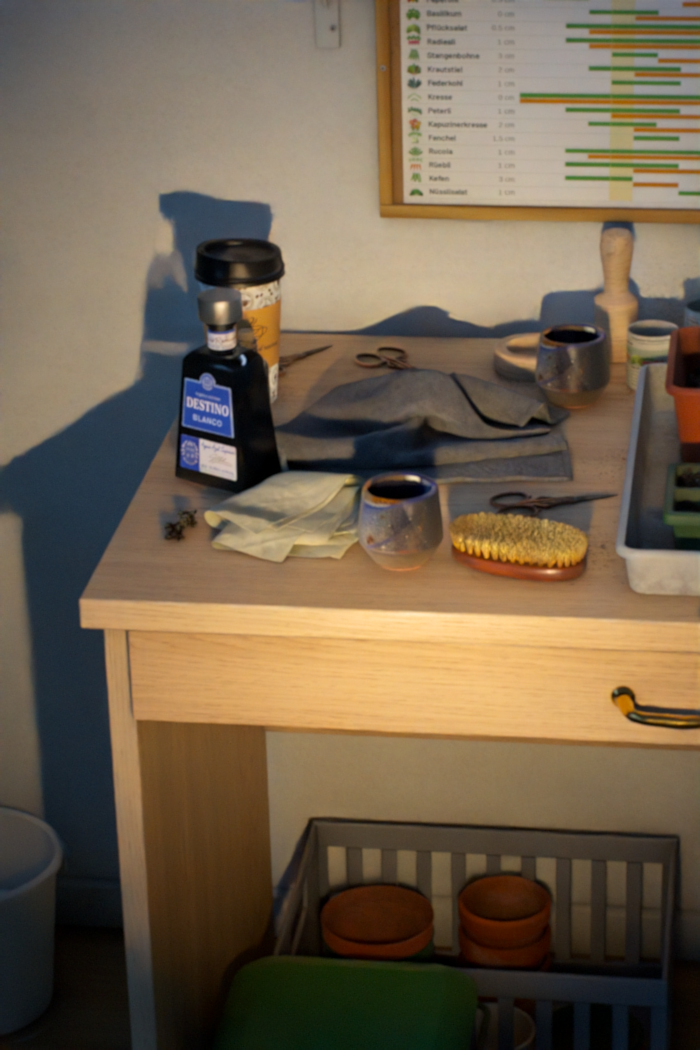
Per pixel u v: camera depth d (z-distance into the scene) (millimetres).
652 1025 2776
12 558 3077
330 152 2835
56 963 3176
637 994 2764
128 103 2845
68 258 2923
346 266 2883
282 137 2836
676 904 3133
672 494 2349
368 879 3178
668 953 2802
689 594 2292
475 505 2478
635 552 2272
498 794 3109
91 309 2943
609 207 2807
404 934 2993
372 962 2715
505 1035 2806
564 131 2781
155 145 2859
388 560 2343
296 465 2561
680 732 2302
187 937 2654
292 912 2903
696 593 2290
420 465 2545
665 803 3083
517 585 2323
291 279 2897
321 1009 2638
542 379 2673
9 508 3052
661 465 2545
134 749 2407
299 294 2903
